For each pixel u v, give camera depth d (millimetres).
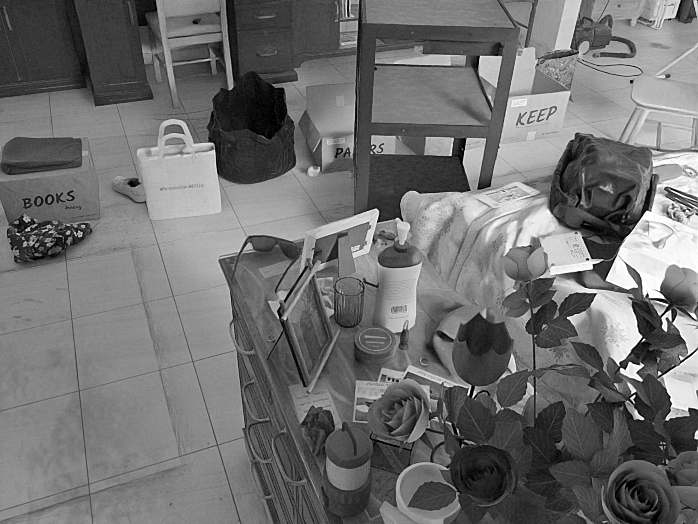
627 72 4913
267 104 3575
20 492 1937
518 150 3823
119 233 3027
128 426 2141
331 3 4620
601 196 2220
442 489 743
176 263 2856
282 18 4302
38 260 2846
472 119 2569
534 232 2174
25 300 2631
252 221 3140
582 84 4691
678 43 5503
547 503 824
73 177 2949
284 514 1621
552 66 4149
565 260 1990
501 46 2397
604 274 1983
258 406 1642
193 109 4158
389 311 1369
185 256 2898
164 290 2706
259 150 3298
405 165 3231
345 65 4864
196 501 1929
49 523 1860
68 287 2706
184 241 2990
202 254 2914
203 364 2376
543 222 2214
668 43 5496
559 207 2210
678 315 1892
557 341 958
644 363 906
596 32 5140
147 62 4762
